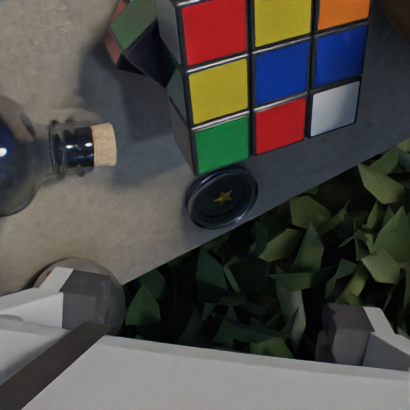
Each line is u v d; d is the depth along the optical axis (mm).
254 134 169
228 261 574
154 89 217
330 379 94
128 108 218
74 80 201
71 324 136
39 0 176
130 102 217
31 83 195
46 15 180
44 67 193
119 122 221
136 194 251
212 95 153
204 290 499
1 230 234
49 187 229
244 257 566
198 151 165
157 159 242
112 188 243
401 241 507
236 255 564
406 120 290
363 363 134
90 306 134
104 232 259
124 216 257
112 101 213
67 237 252
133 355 94
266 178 277
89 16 187
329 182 719
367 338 133
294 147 270
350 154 290
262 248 540
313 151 278
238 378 91
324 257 655
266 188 282
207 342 463
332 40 156
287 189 289
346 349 134
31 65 190
